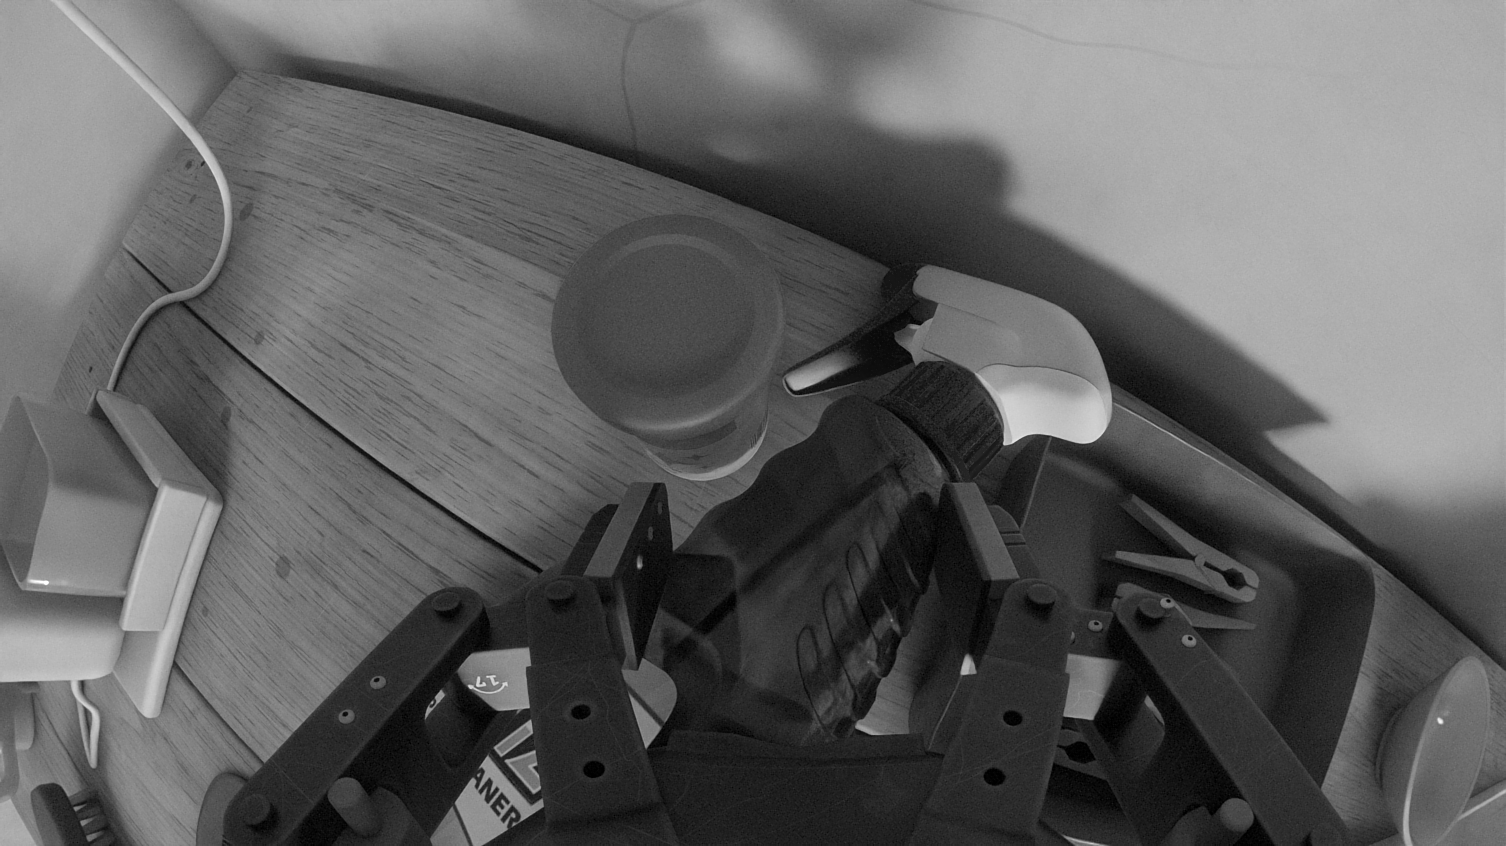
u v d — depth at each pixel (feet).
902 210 0.699
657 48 0.611
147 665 0.573
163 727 0.591
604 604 0.326
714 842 0.176
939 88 0.490
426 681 0.247
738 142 0.727
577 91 0.759
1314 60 0.228
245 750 0.589
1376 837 0.425
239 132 0.868
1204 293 0.511
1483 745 0.323
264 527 0.665
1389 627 0.525
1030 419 0.460
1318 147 0.281
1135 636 0.239
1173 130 0.374
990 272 0.718
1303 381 0.500
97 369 0.762
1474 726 0.354
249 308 0.752
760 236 0.721
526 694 0.303
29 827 0.507
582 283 0.408
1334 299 0.381
